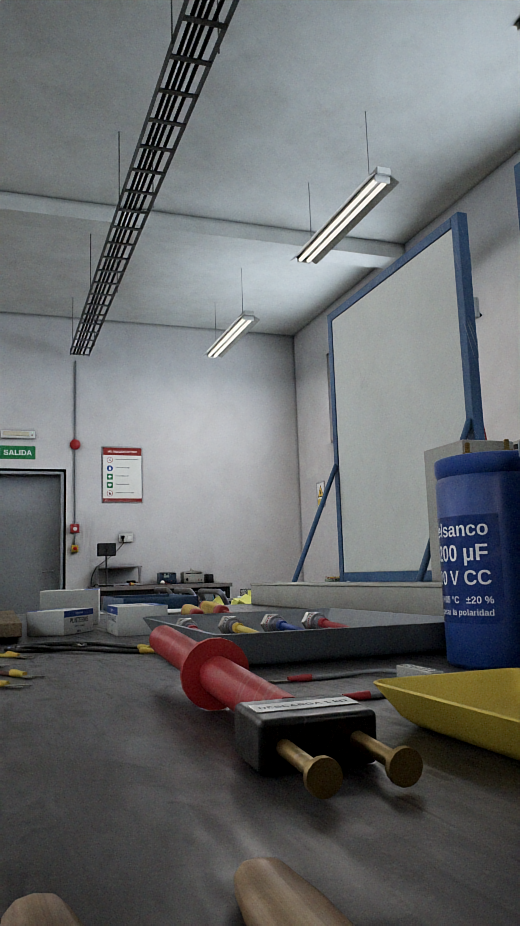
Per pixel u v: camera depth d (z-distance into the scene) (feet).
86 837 0.742
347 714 0.983
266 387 28.876
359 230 20.617
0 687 1.816
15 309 25.805
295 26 12.826
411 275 5.644
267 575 27.710
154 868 0.658
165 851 0.698
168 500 26.912
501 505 1.889
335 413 6.848
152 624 2.868
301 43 13.244
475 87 14.605
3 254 21.434
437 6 12.461
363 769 0.966
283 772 0.946
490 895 0.582
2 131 15.566
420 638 2.227
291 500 28.491
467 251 5.054
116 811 0.822
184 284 24.061
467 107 15.235
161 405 27.375
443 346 5.218
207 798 0.861
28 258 21.753
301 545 28.342
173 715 1.382
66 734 1.241
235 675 1.257
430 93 14.750
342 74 14.108
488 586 1.872
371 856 0.670
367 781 0.910
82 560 25.595
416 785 0.886
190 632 2.292
